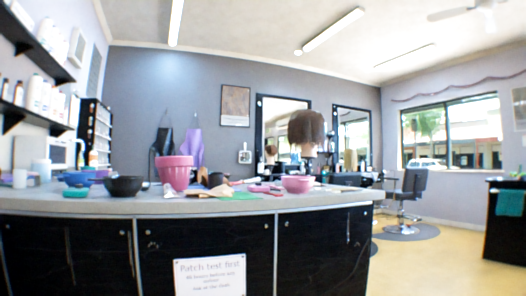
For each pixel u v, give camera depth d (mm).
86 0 1817
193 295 652
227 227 701
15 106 794
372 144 4741
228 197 759
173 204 645
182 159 862
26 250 475
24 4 883
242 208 720
